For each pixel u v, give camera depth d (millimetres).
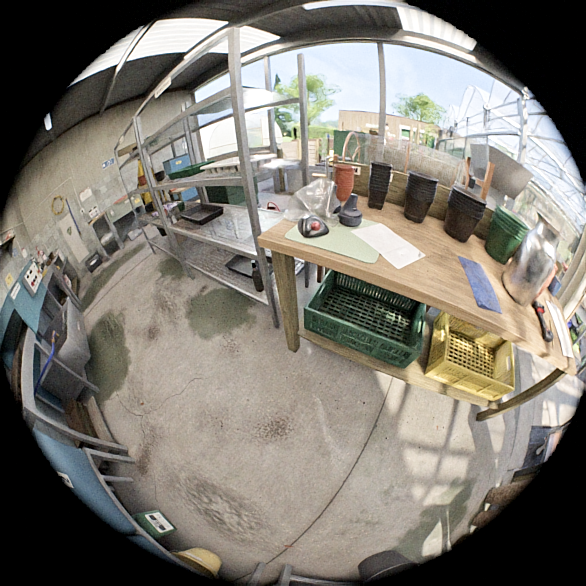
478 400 574
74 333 735
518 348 846
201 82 1888
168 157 2876
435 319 962
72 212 1414
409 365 825
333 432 797
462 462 445
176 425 778
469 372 559
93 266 2081
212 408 892
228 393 968
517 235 336
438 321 919
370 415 842
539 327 227
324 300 1155
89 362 945
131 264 2048
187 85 1973
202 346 1196
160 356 1115
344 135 2175
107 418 649
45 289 581
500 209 377
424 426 722
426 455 584
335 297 1168
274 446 751
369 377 1008
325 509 457
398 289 421
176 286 1651
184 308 1448
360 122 8344
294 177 3141
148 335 1240
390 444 696
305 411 895
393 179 702
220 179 648
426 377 760
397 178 688
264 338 1244
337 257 481
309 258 517
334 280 1216
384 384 963
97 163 1478
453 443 575
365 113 7752
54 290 1274
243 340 1234
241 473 621
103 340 1150
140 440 631
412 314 1035
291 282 729
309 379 1032
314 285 1580
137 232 2696
